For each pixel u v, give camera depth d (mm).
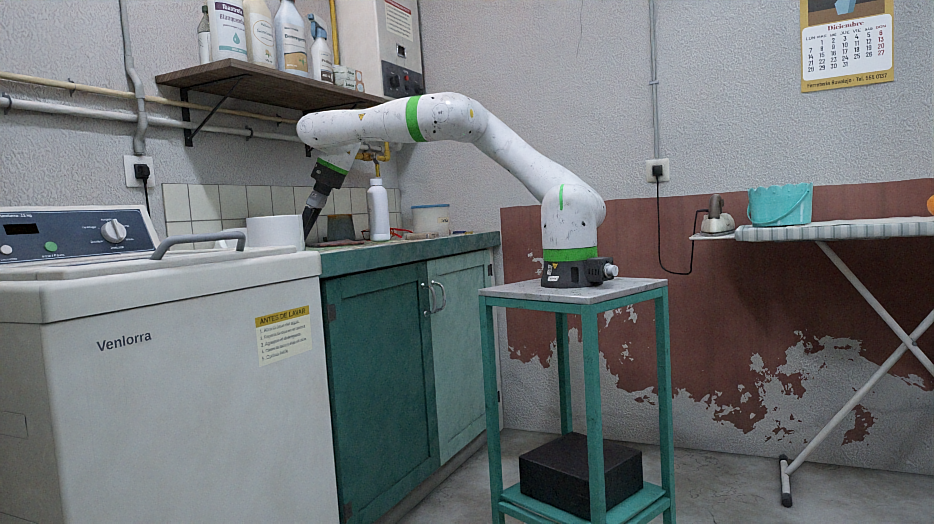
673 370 2304
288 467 1196
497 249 2581
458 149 2615
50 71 1421
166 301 954
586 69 2335
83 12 1493
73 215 1354
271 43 1723
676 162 2223
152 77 1660
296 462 1216
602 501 1312
